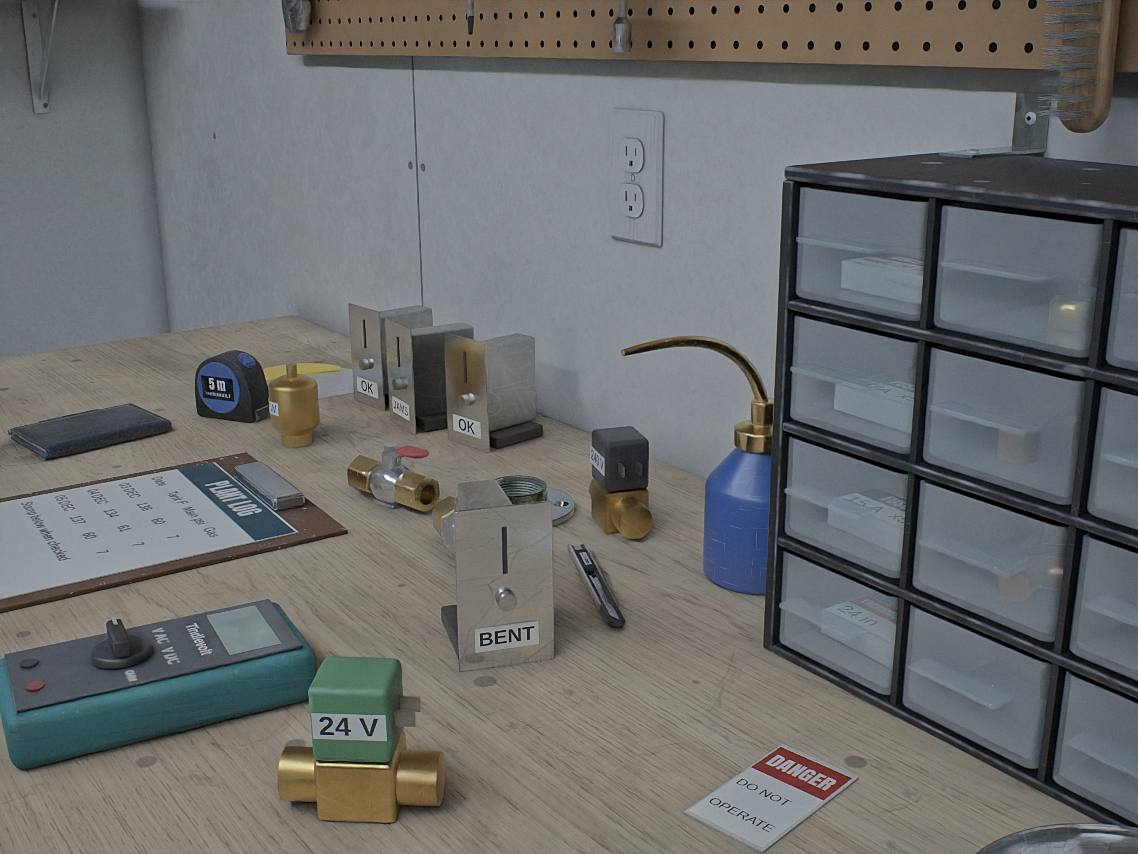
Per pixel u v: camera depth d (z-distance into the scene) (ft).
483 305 4.426
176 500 3.411
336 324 5.428
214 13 5.892
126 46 6.748
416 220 4.699
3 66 6.409
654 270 3.634
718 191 3.358
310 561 3.052
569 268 3.970
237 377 4.097
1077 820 2.021
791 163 3.127
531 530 2.471
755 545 2.805
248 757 2.223
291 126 5.431
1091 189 1.948
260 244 5.945
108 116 6.781
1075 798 2.048
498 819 2.043
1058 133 2.524
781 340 2.395
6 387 4.593
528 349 3.927
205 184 6.383
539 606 2.524
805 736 2.276
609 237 3.776
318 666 2.544
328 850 1.966
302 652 2.374
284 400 3.826
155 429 4.003
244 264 6.153
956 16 2.578
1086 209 1.834
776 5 2.970
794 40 2.945
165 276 7.152
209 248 6.502
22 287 6.728
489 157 4.222
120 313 7.077
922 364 2.141
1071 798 2.050
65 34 6.550
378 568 3.010
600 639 2.649
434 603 2.823
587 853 1.956
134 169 6.932
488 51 3.977
